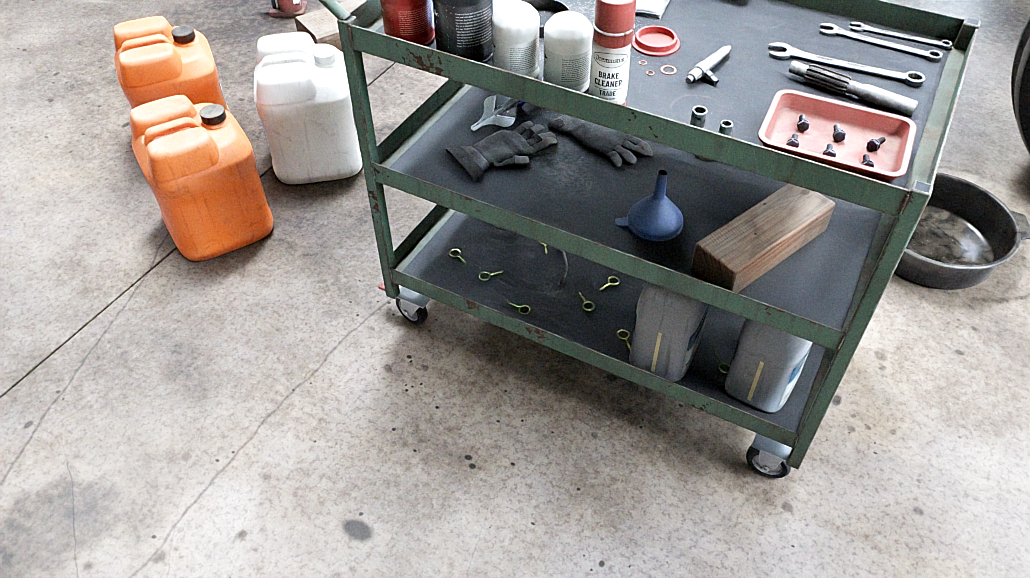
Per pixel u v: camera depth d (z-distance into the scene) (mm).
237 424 1940
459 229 2115
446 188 1735
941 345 2106
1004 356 2081
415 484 1831
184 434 1921
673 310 1623
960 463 1868
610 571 1692
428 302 2208
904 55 1502
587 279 1992
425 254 2051
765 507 1792
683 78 1449
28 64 3023
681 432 1925
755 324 1589
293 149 2443
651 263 1518
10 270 2291
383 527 1760
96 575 1687
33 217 2443
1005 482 1834
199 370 2050
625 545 1732
